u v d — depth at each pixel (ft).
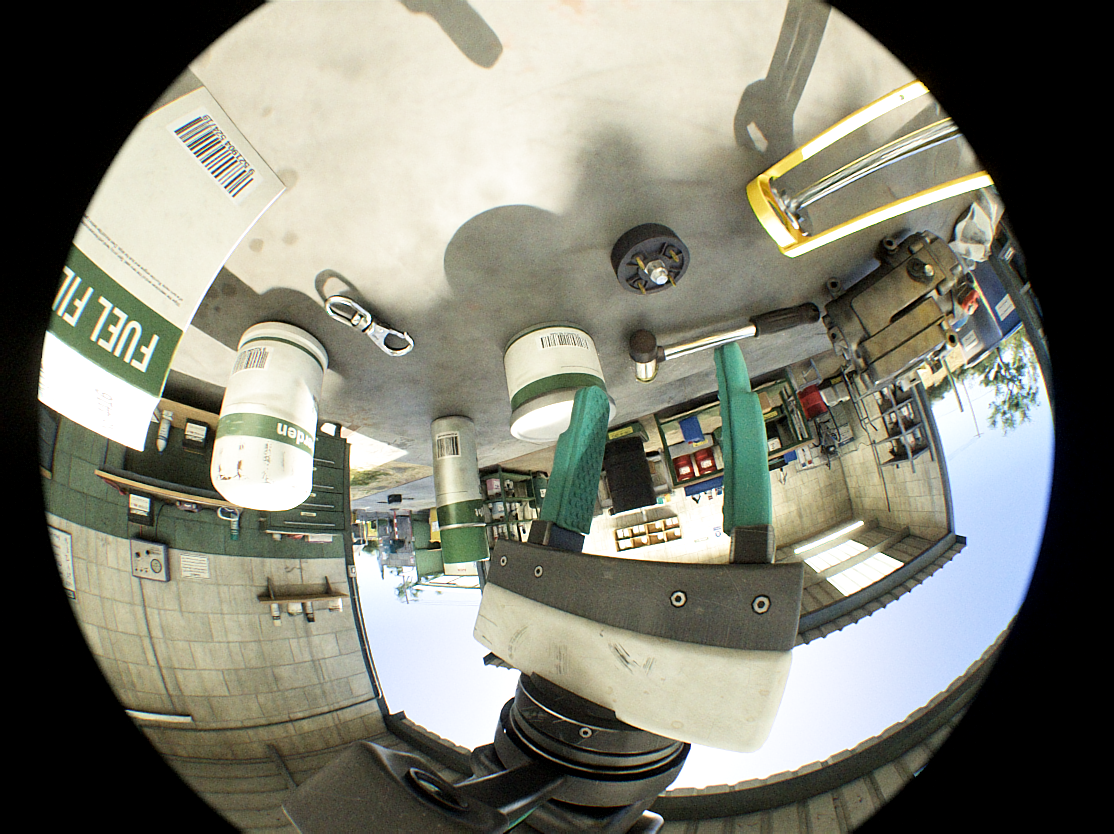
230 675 2.009
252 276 0.360
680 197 0.443
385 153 0.277
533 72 0.200
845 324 0.598
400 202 0.377
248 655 2.786
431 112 0.235
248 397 0.417
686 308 0.820
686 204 0.459
